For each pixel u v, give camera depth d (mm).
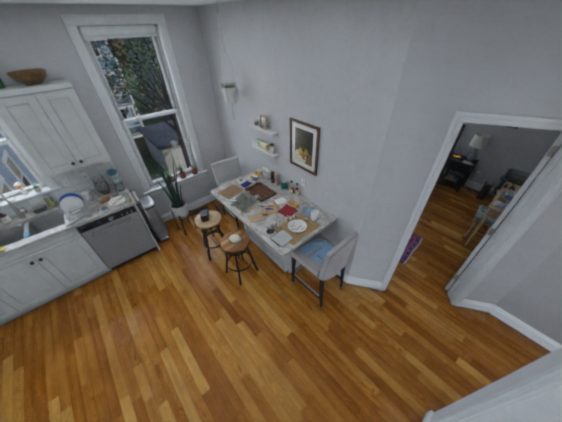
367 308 2705
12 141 2360
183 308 2711
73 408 1990
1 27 1945
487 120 1503
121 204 2763
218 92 3317
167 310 2692
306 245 2589
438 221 3871
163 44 2761
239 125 3280
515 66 1315
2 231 2479
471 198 4370
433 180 1851
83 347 2377
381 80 1587
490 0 1180
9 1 1774
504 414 1081
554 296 2116
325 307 2718
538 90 1354
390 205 2108
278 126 2640
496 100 1437
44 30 2113
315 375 2192
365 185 2084
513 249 2074
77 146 2436
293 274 2826
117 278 3029
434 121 1598
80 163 2515
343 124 1976
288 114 2430
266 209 2631
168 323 2575
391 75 1525
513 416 1047
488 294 2500
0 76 2067
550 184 1669
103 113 2695
